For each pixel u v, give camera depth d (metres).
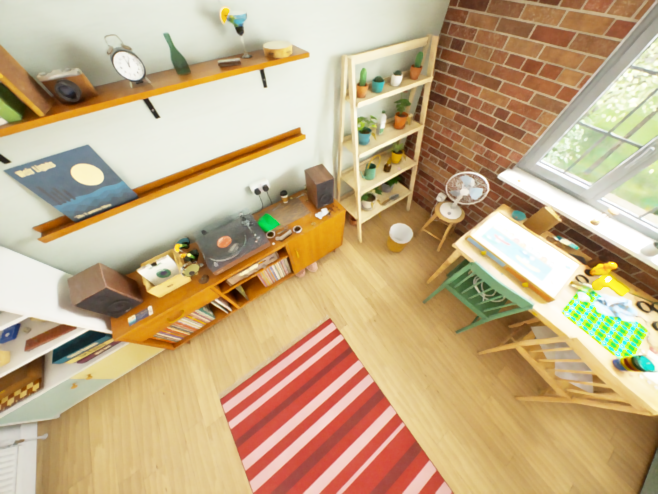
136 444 1.494
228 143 1.308
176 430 1.538
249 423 1.555
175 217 1.434
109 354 1.444
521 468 1.408
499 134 1.691
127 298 1.249
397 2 1.317
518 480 1.377
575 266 1.394
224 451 1.474
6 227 0.965
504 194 1.879
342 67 1.364
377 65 1.548
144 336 1.372
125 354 1.543
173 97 1.008
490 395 1.640
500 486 1.363
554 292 1.296
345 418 1.567
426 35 1.585
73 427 1.546
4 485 1.209
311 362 1.775
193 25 0.887
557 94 1.335
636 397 0.935
